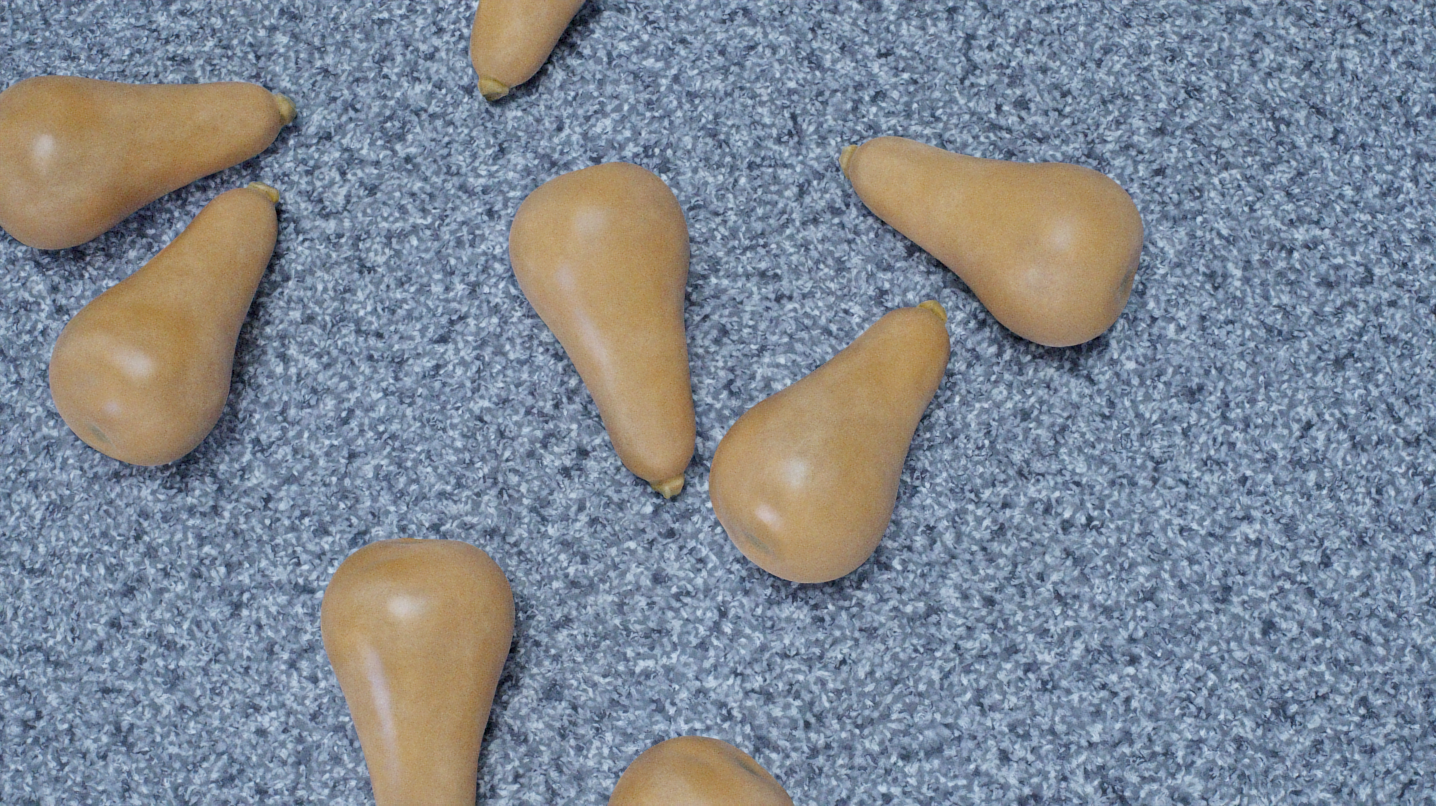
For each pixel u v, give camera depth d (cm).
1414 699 80.1
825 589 81.1
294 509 81.7
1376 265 84.5
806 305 83.9
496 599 76.0
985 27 87.0
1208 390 83.1
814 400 77.0
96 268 84.2
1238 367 83.4
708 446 82.4
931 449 82.5
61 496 81.8
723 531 81.6
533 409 82.8
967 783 79.2
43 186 78.5
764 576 81.2
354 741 79.5
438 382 83.0
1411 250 84.7
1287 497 82.0
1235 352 83.5
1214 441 82.6
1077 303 78.2
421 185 85.1
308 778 79.1
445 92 86.1
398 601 74.1
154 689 79.9
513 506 81.8
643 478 80.5
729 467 76.4
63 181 78.7
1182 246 84.6
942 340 81.0
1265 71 86.6
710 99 86.1
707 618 80.8
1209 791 79.2
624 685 80.1
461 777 76.2
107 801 78.8
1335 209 85.1
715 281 84.1
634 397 79.0
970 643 80.6
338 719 79.7
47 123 78.5
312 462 82.2
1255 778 79.3
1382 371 83.4
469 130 85.7
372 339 83.5
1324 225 84.9
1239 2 87.4
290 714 79.7
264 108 83.1
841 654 80.4
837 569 77.1
